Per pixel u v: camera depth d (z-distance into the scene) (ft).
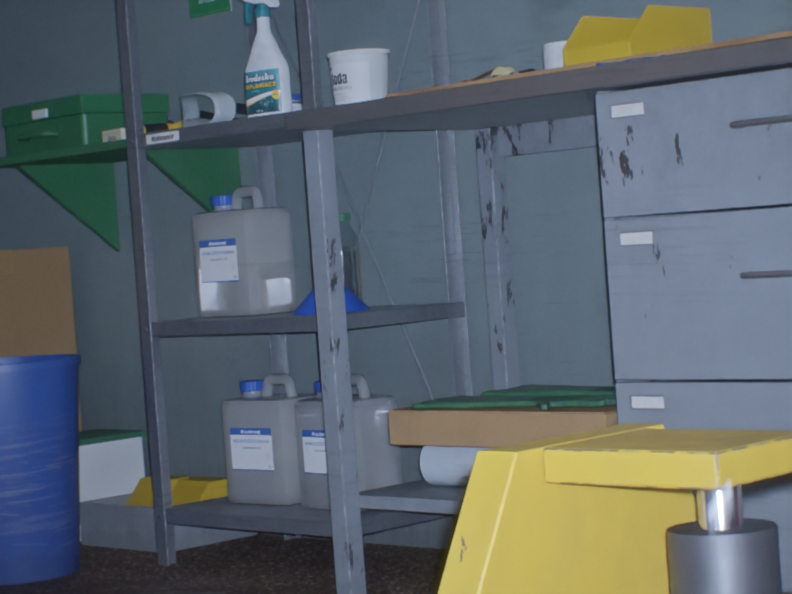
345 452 11.716
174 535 14.393
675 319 9.839
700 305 9.724
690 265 9.751
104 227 15.864
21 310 15.875
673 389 9.878
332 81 13.136
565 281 12.633
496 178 12.736
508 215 12.942
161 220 15.561
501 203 12.762
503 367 12.756
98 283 16.213
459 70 13.166
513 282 12.951
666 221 9.837
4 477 13.318
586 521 5.434
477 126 12.553
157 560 14.008
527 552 5.252
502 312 12.735
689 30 11.290
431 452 11.812
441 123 11.963
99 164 15.850
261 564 13.484
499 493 5.212
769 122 9.224
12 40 16.853
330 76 14.063
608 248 10.113
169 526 13.791
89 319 16.336
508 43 12.839
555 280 12.692
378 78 13.042
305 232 14.366
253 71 13.111
